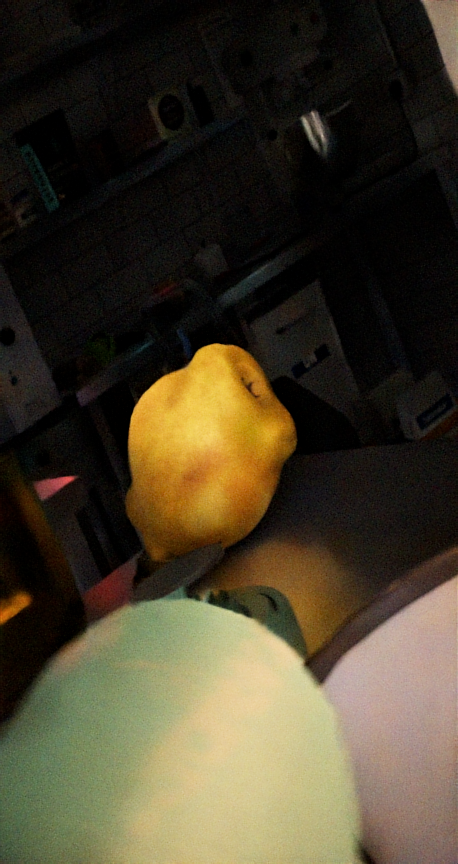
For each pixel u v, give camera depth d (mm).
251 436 484
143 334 3496
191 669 82
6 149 3809
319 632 370
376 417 4113
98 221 3946
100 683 81
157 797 72
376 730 207
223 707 80
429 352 4377
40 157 3684
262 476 492
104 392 3475
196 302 3594
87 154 3940
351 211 3593
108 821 70
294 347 3523
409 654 207
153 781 73
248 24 4253
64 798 71
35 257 3836
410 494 443
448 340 4246
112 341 3450
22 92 3821
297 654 343
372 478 491
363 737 207
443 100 3740
